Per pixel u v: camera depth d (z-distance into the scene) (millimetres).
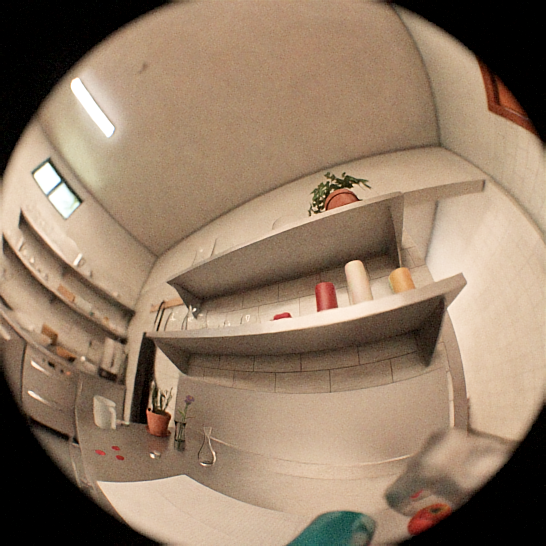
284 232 566
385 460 209
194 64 448
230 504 110
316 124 970
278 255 659
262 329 381
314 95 764
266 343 454
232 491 165
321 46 377
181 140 1014
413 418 257
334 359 495
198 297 970
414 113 664
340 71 551
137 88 435
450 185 599
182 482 144
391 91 578
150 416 399
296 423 407
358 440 295
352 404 377
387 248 597
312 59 495
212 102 784
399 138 914
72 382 422
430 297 239
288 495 167
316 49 409
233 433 449
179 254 1748
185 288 890
